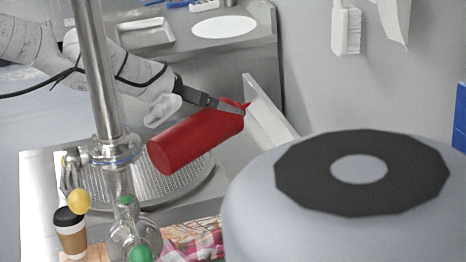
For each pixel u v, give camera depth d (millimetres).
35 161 1960
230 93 2717
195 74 2649
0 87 4905
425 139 593
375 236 475
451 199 501
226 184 1751
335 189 515
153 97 1298
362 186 515
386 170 532
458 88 1397
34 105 4573
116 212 989
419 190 503
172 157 1343
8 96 1135
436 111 1630
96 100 986
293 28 2521
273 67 2718
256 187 547
